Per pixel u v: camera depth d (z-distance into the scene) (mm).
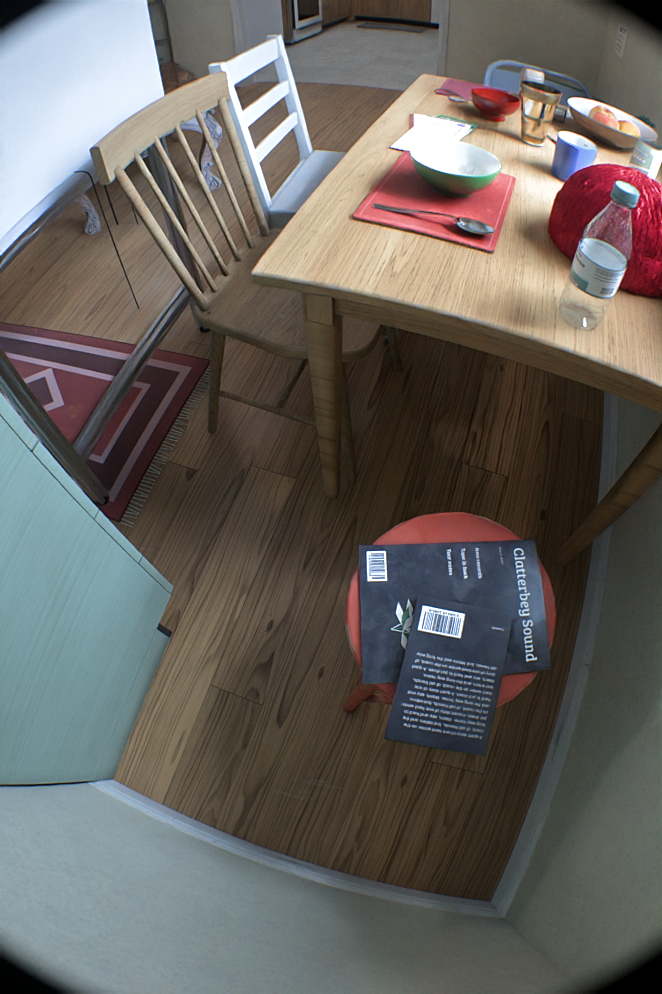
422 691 659
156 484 1365
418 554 767
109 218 2033
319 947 496
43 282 1837
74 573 733
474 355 1543
